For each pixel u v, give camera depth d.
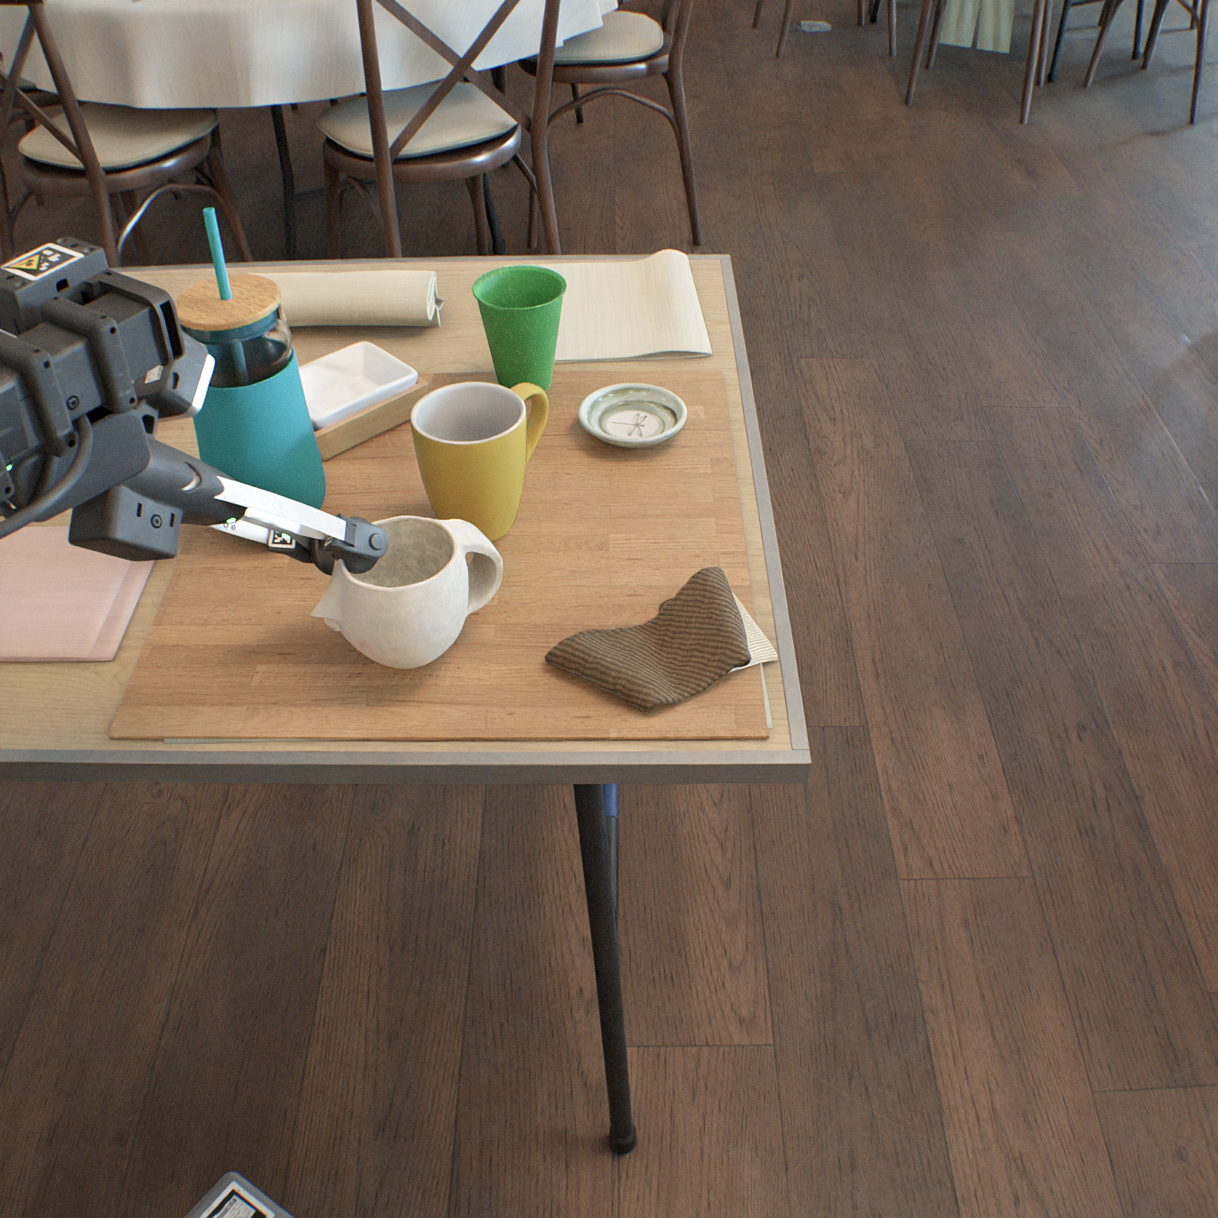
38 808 1.780
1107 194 3.403
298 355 1.239
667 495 1.049
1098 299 2.922
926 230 3.200
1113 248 3.138
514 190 3.400
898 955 1.591
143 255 2.954
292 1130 1.418
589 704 0.869
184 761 0.836
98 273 0.583
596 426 1.109
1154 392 2.607
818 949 1.600
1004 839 1.728
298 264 1.392
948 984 1.557
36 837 1.740
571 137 3.698
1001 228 3.216
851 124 3.782
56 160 2.420
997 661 1.995
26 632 0.927
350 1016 1.532
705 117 3.822
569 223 3.232
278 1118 1.429
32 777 0.847
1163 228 3.240
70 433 0.540
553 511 1.034
